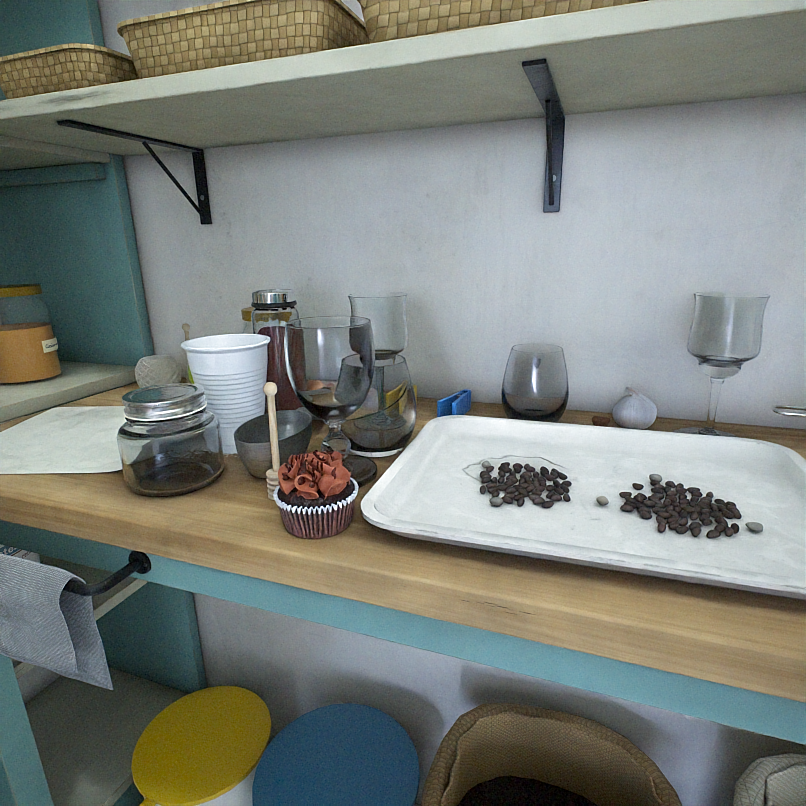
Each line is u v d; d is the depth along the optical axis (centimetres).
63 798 96.4
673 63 45.7
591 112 62.9
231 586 46.9
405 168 72.6
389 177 73.7
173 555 45.4
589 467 54.2
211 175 83.1
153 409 48.0
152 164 86.2
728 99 58.1
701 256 63.7
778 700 33.0
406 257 76.1
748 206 60.7
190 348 55.3
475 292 74.2
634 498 46.9
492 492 48.8
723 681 31.8
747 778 66.1
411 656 96.9
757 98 57.7
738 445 55.4
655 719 83.5
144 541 46.2
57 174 87.8
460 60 44.0
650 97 56.7
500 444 60.8
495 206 70.0
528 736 80.7
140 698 117.5
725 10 36.8
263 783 80.9
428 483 51.3
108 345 97.2
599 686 37.1
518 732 81.2
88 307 96.2
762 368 64.8
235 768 86.5
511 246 70.8
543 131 65.7
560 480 51.4
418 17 45.6
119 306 93.7
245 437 56.2
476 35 42.4
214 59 53.7
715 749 81.4
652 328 67.7
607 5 41.5
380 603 39.1
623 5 38.6
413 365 80.5
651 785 69.4
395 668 99.1
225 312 89.5
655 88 53.3
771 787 65.8
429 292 76.4
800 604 34.0
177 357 95.8
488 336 75.3
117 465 57.2
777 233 60.5
